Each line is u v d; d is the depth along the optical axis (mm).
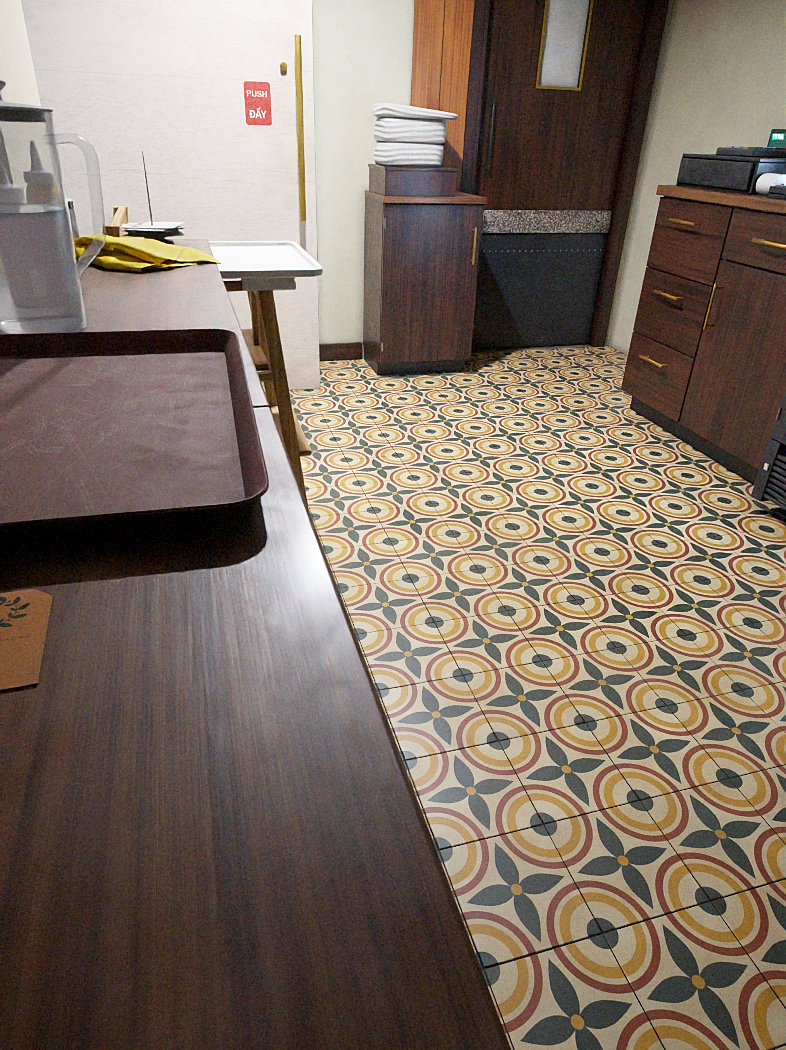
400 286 3189
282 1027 189
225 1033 187
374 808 251
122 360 697
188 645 325
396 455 2611
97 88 2437
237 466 488
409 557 1989
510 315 3847
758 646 1688
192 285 1041
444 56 3089
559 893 1122
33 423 547
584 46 3280
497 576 1918
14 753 267
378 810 250
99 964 201
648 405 3007
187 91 2514
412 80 3101
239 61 2513
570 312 3940
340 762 268
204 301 951
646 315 2845
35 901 217
